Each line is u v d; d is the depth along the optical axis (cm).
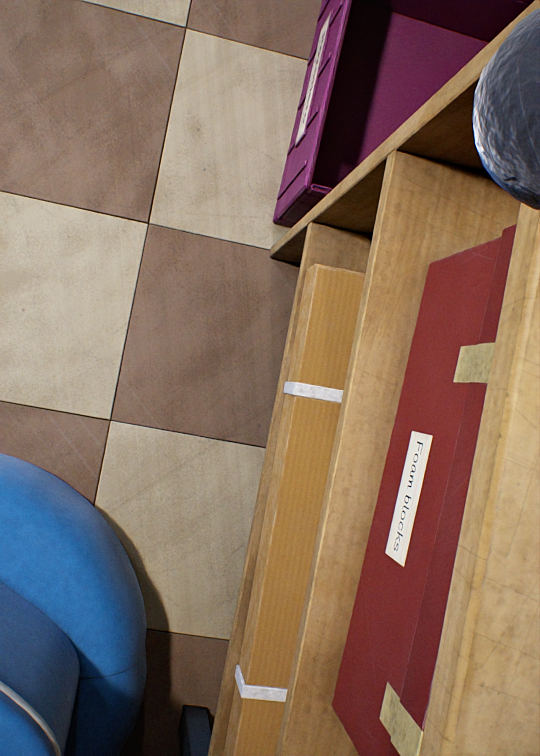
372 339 60.0
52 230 113.9
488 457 30.4
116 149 115.2
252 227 118.7
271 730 83.6
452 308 53.7
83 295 114.7
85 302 114.8
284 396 89.2
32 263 113.5
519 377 29.7
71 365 114.6
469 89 47.1
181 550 117.5
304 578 84.0
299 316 88.9
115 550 106.1
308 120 102.5
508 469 29.7
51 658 87.2
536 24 5.1
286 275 119.6
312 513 84.0
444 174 60.8
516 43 5.2
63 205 114.1
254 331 118.9
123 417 115.9
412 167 60.3
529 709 29.9
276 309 119.4
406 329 60.4
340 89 116.9
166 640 117.3
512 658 29.8
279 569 83.5
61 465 114.5
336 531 59.7
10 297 113.0
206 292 117.6
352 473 59.9
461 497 45.0
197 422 117.7
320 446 84.1
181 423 117.3
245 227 118.5
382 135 118.0
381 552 56.5
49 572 96.8
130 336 115.9
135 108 115.6
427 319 58.1
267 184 118.9
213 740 88.5
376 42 117.7
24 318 113.4
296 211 108.5
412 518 52.2
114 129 115.1
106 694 98.1
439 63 119.3
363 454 60.0
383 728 49.2
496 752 29.7
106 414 115.5
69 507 103.4
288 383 87.0
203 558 118.1
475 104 5.5
